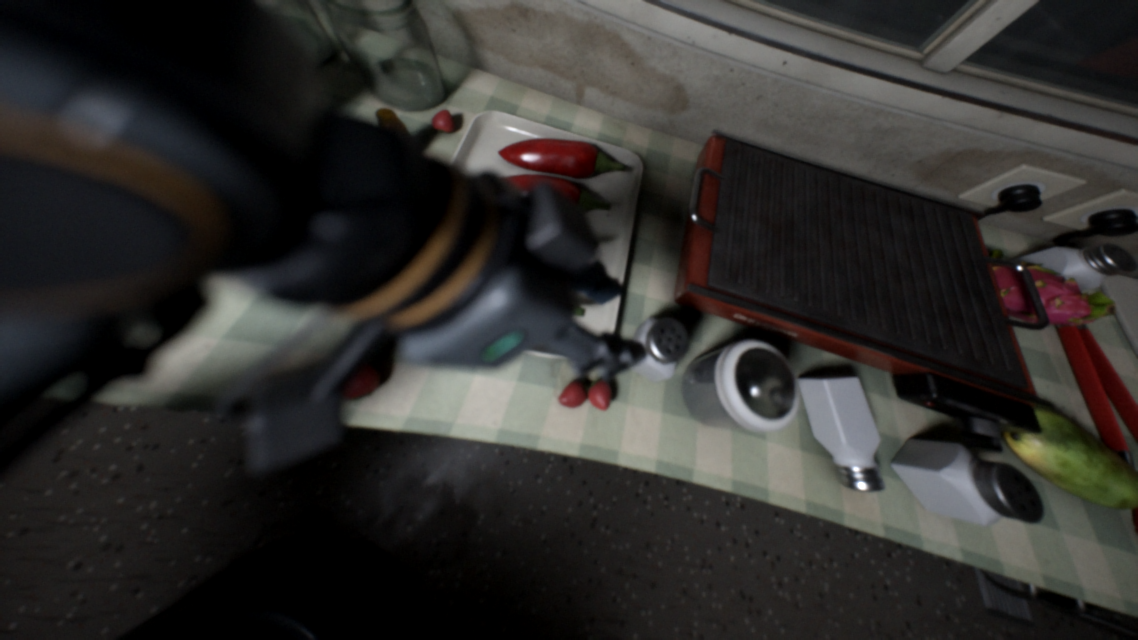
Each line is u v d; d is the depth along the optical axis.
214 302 0.123
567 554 1.022
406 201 0.114
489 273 0.138
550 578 0.998
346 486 0.989
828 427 0.418
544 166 0.489
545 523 1.036
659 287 0.476
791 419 0.322
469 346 0.147
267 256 0.101
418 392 0.371
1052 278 0.531
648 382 0.421
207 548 0.914
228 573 0.905
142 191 0.073
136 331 0.110
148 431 0.973
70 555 0.882
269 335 0.369
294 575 0.804
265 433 0.150
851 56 0.506
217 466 0.967
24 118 0.065
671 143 0.597
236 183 0.082
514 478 1.059
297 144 0.089
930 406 0.451
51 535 0.889
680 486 1.141
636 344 0.258
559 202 0.164
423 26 0.540
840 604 1.128
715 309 0.429
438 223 0.125
